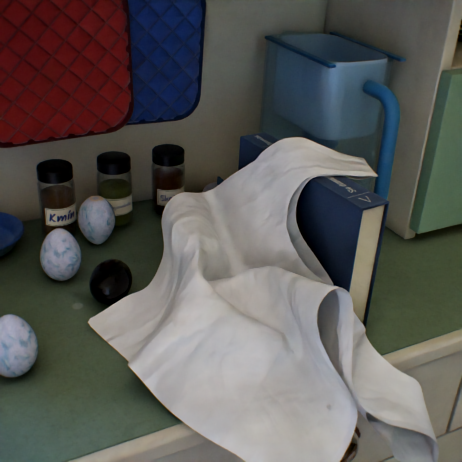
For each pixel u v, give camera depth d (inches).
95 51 30.13
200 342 23.15
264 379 24.00
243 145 29.63
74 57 29.80
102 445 21.18
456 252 33.59
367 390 23.70
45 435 21.41
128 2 30.19
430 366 28.36
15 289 28.56
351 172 26.55
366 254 25.43
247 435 21.72
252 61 36.11
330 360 23.22
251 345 23.98
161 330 23.05
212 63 35.01
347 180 25.99
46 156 33.02
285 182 26.63
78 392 23.23
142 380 22.23
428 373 28.54
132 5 30.34
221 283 27.07
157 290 27.63
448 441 32.34
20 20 28.02
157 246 32.46
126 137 34.62
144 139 35.17
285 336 25.59
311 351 22.90
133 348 25.34
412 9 30.86
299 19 36.30
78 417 22.19
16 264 30.32
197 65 33.39
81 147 33.68
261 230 27.54
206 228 27.29
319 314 23.86
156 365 22.43
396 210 34.55
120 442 21.35
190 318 23.15
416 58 31.21
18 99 29.46
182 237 26.40
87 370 24.26
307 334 22.38
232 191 29.54
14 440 21.16
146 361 22.40
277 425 22.12
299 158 26.74
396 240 34.36
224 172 38.65
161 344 22.67
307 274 25.88
